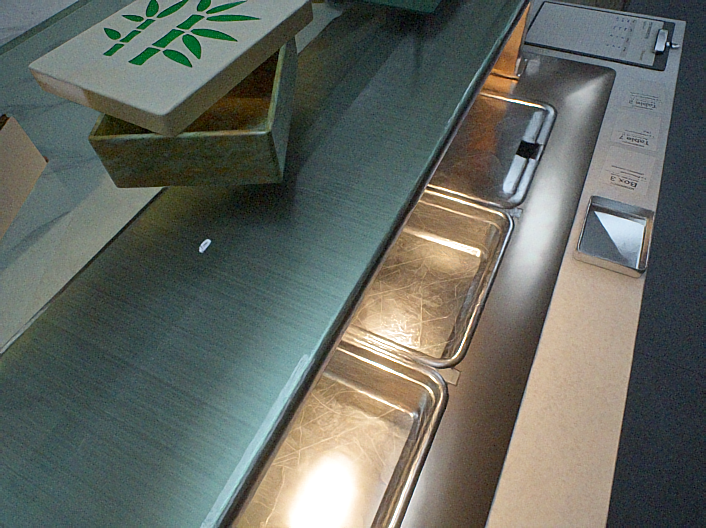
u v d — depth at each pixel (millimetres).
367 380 722
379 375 694
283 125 366
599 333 671
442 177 868
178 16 385
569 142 912
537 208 814
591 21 1181
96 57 352
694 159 2164
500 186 845
